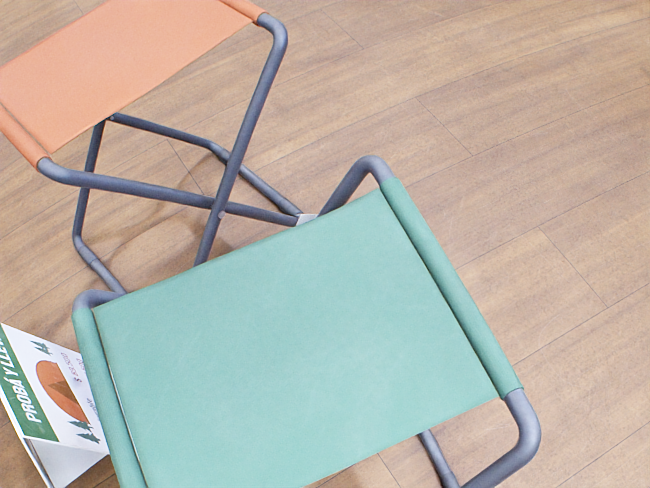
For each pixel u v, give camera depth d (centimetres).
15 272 98.9
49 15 119.8
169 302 51.9
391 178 54.3
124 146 106.3
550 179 104.8
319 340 51.4
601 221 102.7
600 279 99.5
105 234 100.8
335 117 108.0
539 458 91.2
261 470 48.2
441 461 88.9
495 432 92.1
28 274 98.7
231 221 101.3
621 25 118.6
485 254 100.2
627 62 114.9
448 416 49.4
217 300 52.1
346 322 51.7
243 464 48.3
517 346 95.8
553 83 111.9
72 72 60.9
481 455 91.2
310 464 48.6
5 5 122.4
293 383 50.4
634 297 98.8
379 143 106.3
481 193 103.5
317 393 50.1
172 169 104.6
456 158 105.6
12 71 60.7
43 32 117.8
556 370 94.9
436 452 89.2
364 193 103.1
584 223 102.4
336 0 118.5
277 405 49.8
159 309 51.6
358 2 118.3
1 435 90.9
